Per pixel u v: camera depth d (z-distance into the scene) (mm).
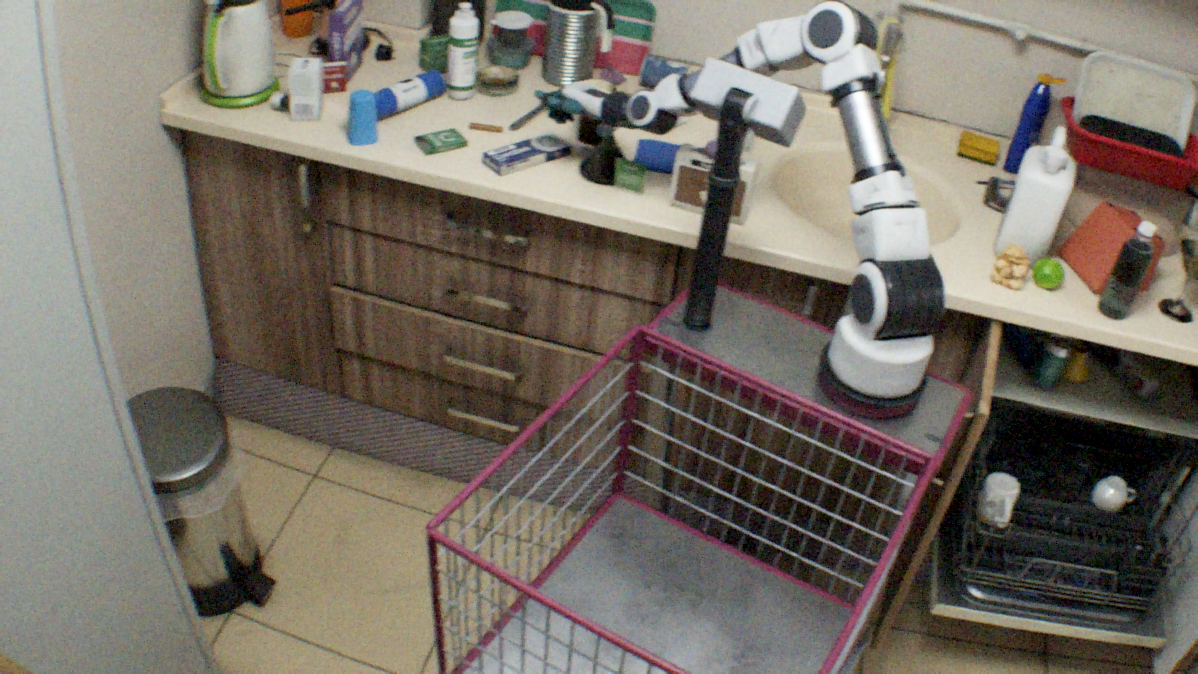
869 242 1485
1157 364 2284
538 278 2053
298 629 1925
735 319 1690
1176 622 2000
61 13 1497
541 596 1114
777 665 1516
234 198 2086
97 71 1660
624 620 1543
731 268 1961
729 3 2324
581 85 1854
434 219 2007
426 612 2045
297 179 2027
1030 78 2293
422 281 2112
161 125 1941
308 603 1989
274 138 1901
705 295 1611
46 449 1120
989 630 2254
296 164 2007
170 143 1994
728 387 1577
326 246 2109
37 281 1060
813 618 1607
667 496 1992
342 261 2123
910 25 2278
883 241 1462
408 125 2022
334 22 2029
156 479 1644
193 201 2114
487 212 1976
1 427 1012
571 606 1547
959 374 2006
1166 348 1815
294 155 1995
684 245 1873
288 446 2357
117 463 1315
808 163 2259
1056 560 2128
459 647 1284
